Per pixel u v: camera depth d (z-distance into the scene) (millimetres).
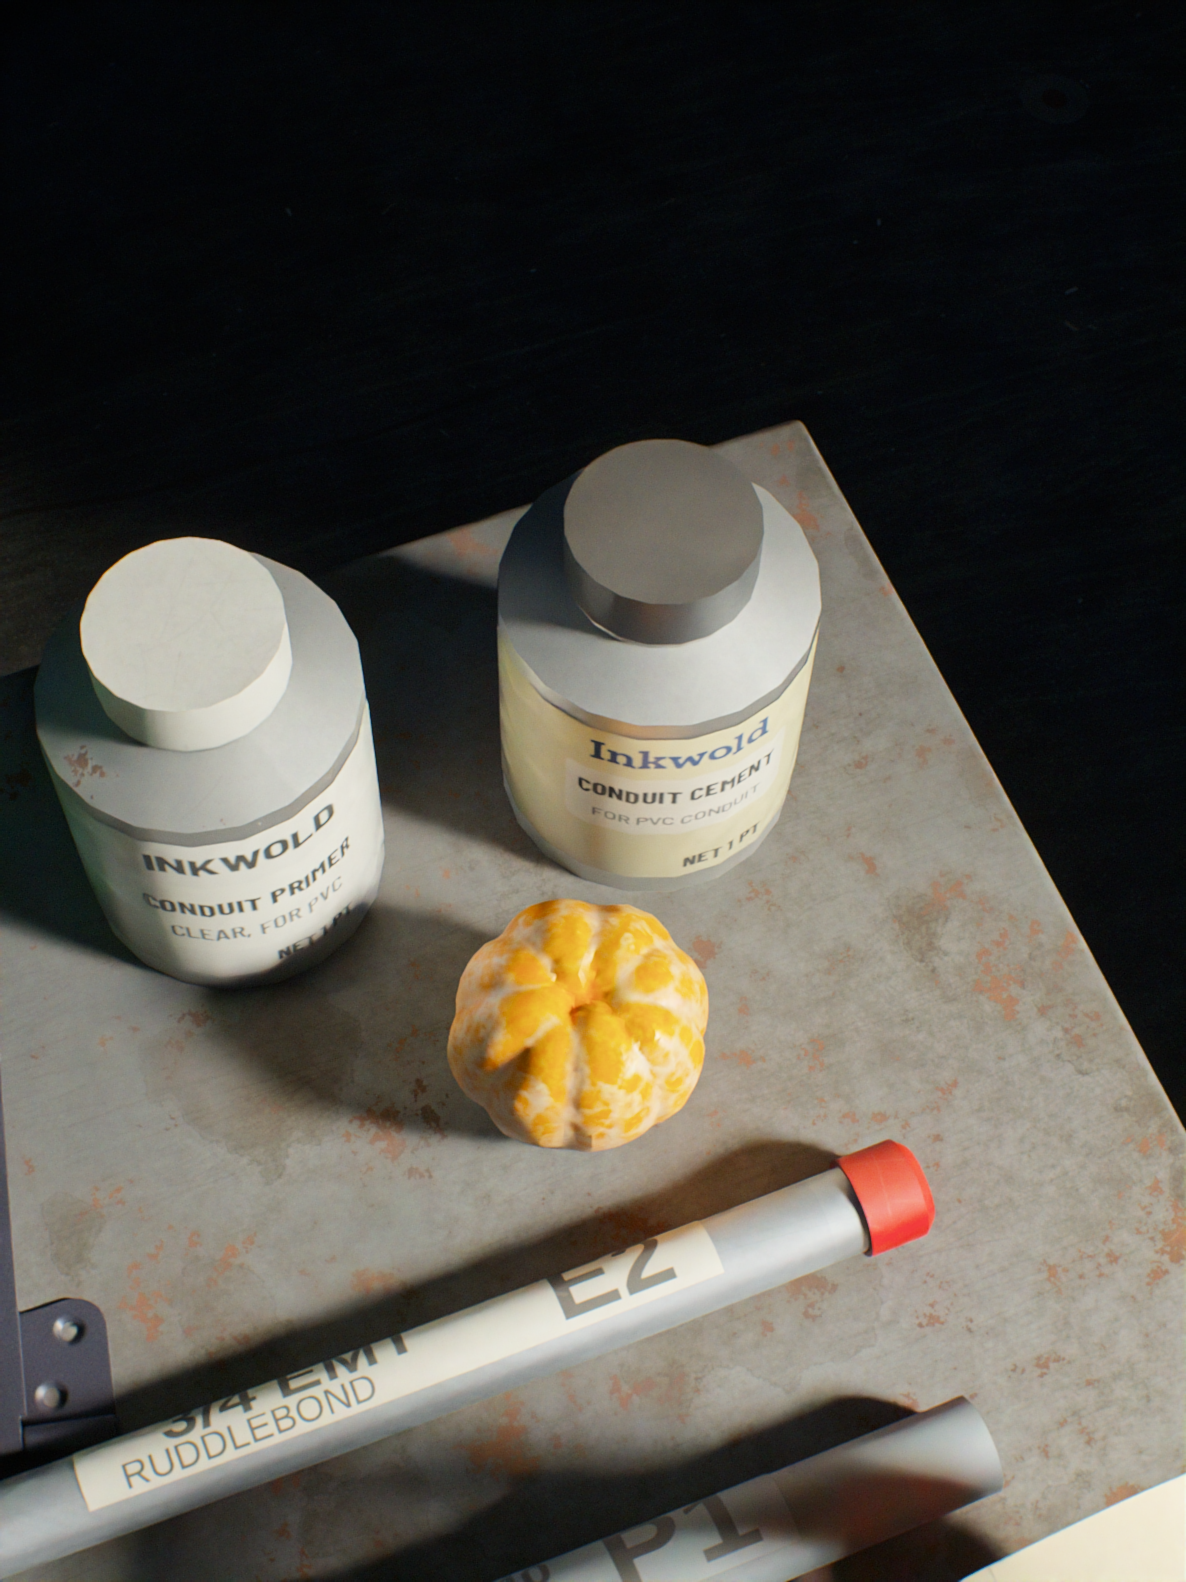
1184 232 1973
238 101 2022
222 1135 672
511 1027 629
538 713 645
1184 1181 670
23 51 2049
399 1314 649
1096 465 1861
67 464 1847
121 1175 666
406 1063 683
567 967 635
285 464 1849
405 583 756
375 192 1976
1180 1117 1615
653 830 675
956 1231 662
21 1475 609
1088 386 1896
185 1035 685
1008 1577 495
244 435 1861
